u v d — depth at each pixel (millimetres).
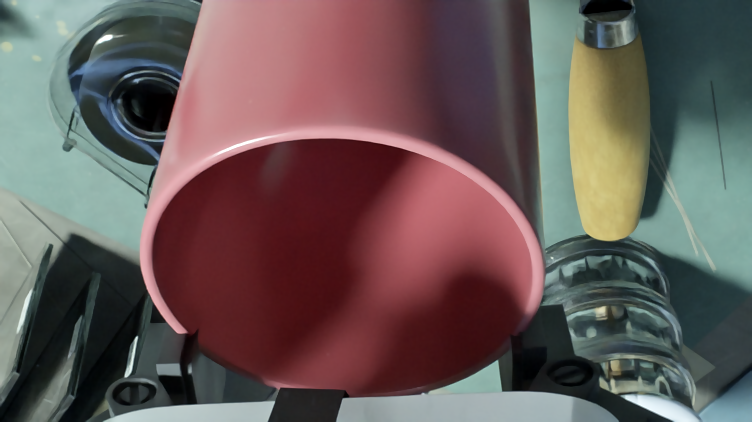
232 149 219
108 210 501
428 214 304
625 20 410
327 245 301
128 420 213
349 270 296
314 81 224
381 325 283
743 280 530
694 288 533
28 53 451
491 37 252
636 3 440
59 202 498
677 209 503
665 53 454
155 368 261
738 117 473
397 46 233
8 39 447
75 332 486
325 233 303
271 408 214
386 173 319
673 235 512
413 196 310
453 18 246
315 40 233
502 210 281
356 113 218
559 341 261
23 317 465
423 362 271
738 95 466
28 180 491
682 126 476
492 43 251
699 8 441
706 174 491
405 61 230
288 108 220
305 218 305
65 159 484
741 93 465
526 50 270
